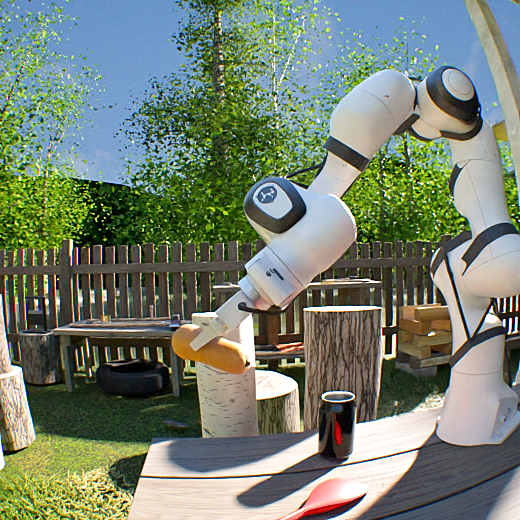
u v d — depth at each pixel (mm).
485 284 545
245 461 596
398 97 576
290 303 570
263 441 683
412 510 389
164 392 2761
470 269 575
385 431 683
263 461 595
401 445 606
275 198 563
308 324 908
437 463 509
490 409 539
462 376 583
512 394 581
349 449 582
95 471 1362
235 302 523
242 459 604
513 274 490
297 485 505
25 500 958
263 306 562
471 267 572
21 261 3093
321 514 416
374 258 3488
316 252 538
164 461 583
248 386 835
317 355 869
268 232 573
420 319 2676
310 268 549
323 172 690
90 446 1672
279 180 579
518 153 1057
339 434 577
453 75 517
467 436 550
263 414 1612
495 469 434
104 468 1405
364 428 713
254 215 576
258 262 502
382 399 2437
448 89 522
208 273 3327
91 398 2474
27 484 1070
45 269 3092
